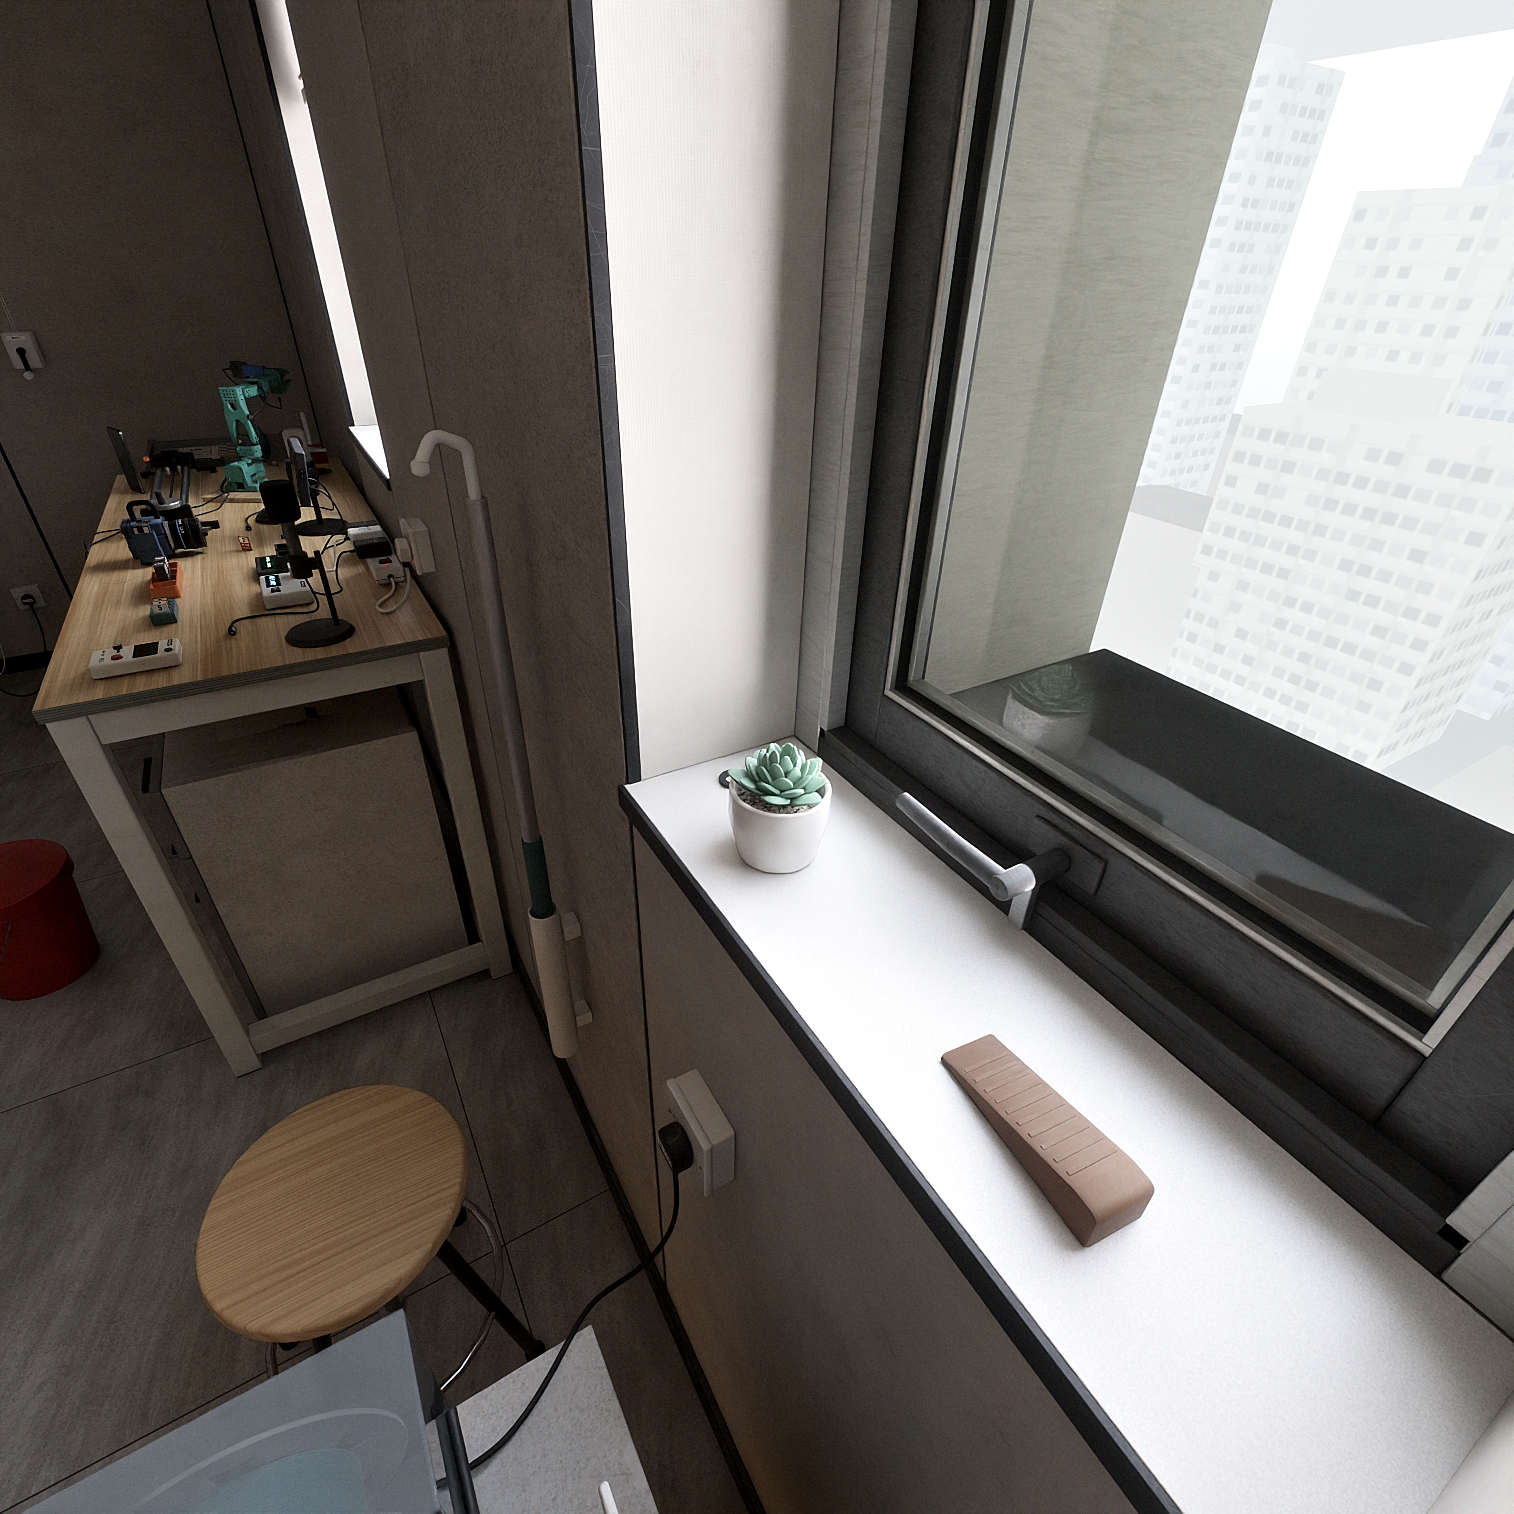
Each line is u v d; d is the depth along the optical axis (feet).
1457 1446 1.108
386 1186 3.316
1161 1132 1.498
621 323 1.776
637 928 2.787
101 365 9.358
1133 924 1.756
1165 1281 1.279
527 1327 4.209
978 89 1.601
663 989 2.677
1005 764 2.007
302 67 4.228
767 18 1.636
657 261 1.752
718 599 2.269
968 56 1.571
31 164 8.340
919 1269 1.549
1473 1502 0.923
